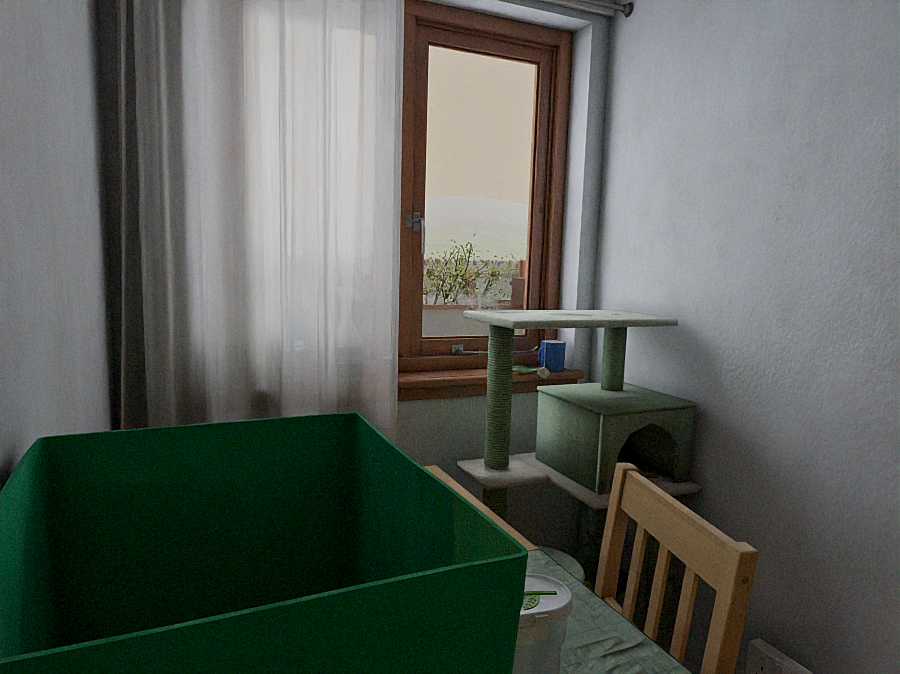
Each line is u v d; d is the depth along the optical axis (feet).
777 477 4.689
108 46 4.589
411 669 1.220
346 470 2.463
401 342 6.205
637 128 6.004
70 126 3.157
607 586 4.289
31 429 2.158
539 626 2.298
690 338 5.451
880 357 3.978
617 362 5.600
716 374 5.197
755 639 4.847
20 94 2.135
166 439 2.167
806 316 4.439
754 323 4.842
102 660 0.963
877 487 4.016
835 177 4.218
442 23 6.013
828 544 4.332
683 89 5.452
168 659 1.005
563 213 6.786
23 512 1.717
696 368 5.397
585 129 6.390
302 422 2.366
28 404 2.125
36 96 2.386
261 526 2.335
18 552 1.624
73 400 3.020
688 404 5.238
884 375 3.958
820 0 4.283
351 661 1.158
